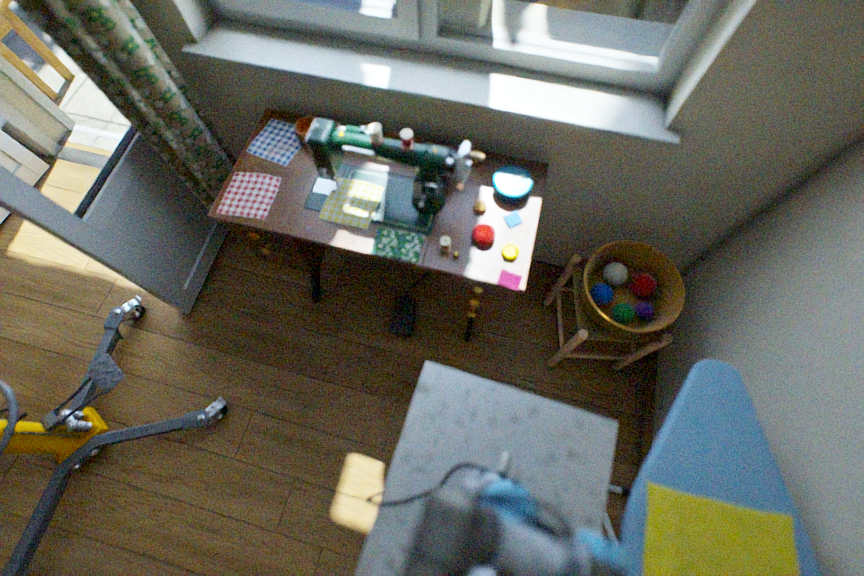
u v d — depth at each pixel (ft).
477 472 2.765
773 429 3.428
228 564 5.156
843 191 3.324
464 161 3.346
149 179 5.180
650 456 2.943
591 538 1.772
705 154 3.785
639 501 2.813
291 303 6.440
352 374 6.006
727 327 4.343
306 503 5.388
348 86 4.018
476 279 3.819
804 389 3.225
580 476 2.805
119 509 5.421
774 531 2.732
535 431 2.921
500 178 4.060
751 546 2.704
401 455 2.884
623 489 5.284
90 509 5.432
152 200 5.292
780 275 3.762
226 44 4.187
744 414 3.006
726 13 3.001
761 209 4.202
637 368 5.936
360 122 4.630
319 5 3.872
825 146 3.423
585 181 4.521
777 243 3.901
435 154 3.468
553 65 3.839
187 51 4.167
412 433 2.937
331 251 6.764
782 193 3.955
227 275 6.649
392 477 2.832
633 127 3.664
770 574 2.649
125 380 6.050
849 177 3.305
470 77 3.934
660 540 2.723
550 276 6.505
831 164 3.511
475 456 2.870
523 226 4.004
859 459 2.716
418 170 3.593
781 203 3.982
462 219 4.051
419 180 3.708
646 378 5.864
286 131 4.519
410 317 6.103
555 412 2.966
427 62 4.022
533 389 5.873
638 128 3.659
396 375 5.986
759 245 4.149
